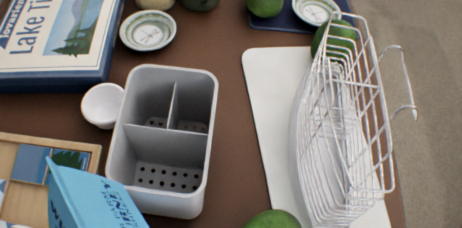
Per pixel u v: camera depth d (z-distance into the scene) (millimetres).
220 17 661
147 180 470
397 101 1501
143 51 605
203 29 641
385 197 502
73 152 484
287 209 480
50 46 536
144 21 628
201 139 399
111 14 579
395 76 1576
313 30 660
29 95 542
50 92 545
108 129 524
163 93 455
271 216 415
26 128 511
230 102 566
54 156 478
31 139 488
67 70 513
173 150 435
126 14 649
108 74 568
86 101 506
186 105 476
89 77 513
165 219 464
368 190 337
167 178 473
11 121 515
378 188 504
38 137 491
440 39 1768
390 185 513
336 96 581
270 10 619
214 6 666
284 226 404
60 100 543
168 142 415
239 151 524
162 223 461
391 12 1826
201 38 630
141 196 364
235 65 604
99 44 543
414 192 1278
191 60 602
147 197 365
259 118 550
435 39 1761
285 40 644
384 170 525
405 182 1299
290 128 537
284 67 606
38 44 537
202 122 512
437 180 1312
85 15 575
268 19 663
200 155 440
